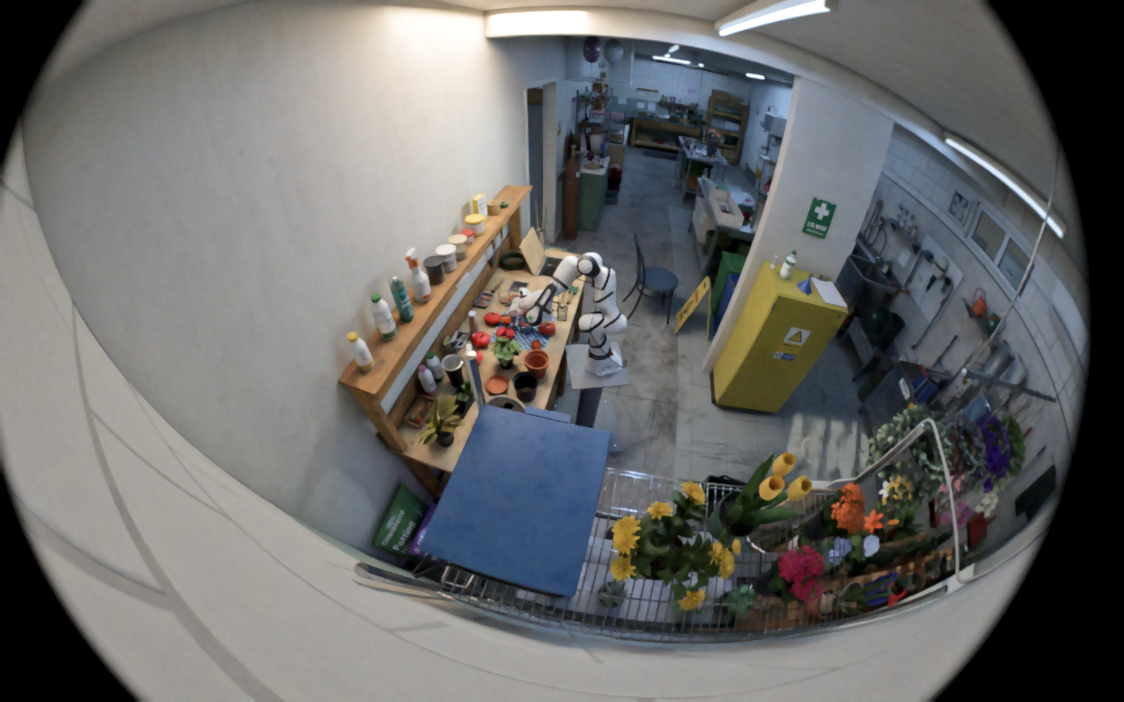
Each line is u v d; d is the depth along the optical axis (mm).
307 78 690
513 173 2571
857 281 2642
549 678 188
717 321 3213
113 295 319
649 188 6144
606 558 714
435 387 1727
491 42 1655
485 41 1587
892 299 2501
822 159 1447
